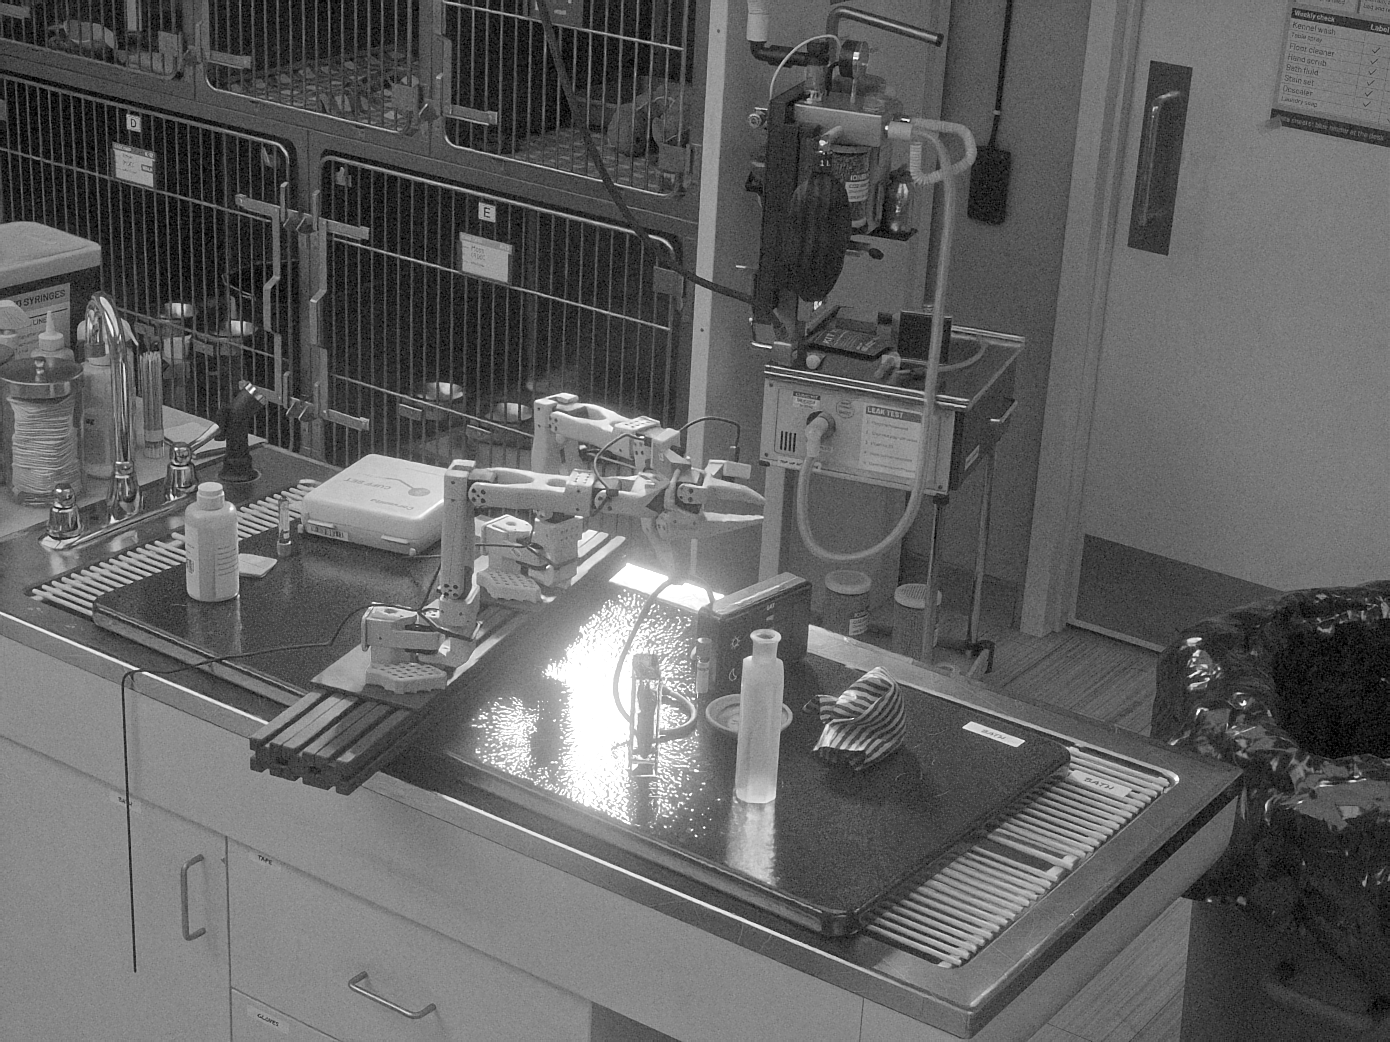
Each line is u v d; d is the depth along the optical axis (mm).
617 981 2548
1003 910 2470
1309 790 2777
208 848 2896
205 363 5818
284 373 5515
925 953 2626
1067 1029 3892
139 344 5409
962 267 5104
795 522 4954
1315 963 2882
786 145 4227
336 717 2624
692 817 2547
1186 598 5116
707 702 2792
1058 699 4978
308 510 3151
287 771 2566
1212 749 2868
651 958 2510
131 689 2868
